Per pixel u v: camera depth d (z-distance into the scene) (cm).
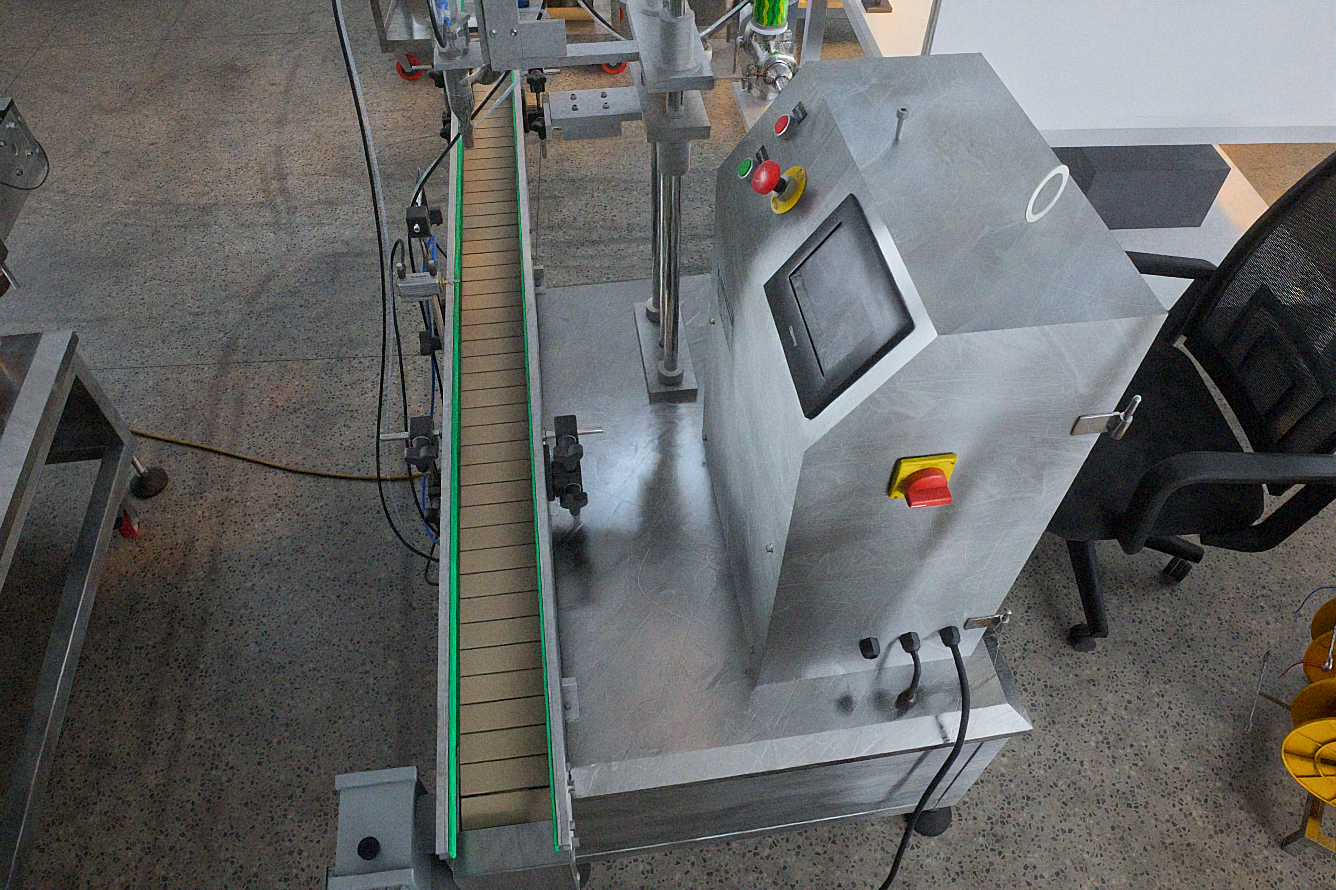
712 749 130.2
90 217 287.9
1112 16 163.1
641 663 138.3
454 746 105.8
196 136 317.1
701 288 191.7
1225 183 268.4
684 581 147.4
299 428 233.5
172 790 175.1
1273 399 173.2
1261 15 164.9
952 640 129.3
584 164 307.9
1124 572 209.8
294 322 258.1
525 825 104.4
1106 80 173.3
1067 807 175.8
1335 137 189.8
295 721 184.6
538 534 126.7
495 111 199.2
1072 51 168.0
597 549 151.0
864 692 135.8
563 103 133.5
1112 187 241.1
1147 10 162.7
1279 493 167.4
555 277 271.4
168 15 374.8
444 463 130.2
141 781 176.0
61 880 163.8
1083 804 176.2
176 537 212.0
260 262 274.3
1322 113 182.9
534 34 123.8
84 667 190.8
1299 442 164.9
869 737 132.5
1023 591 206.4
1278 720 187.1
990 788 178.2
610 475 160.6
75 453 206.5
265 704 186.8
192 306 261.8
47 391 175.2
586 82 341.5
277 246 279.2
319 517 216.3
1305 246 167.3
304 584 204.8
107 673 190.1
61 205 291.9
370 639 196.6
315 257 276.0
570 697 133.9
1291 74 175.2
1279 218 171.9
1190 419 182.6
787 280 102.3
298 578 205.8
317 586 204.6
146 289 266.3
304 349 251.4
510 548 128.6
